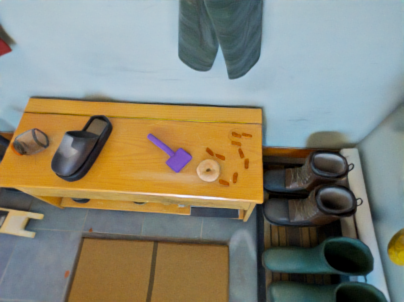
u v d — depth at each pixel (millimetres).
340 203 1141
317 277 1243
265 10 744
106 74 1038
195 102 1145
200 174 977
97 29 853
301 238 1315
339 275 1226
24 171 1048
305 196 1384
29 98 1199
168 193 978
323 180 1144
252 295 1231
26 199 1489
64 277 1310
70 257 1346
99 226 1402
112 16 805
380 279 1068
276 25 782
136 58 946
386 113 1108
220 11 545
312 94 1036
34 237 1399
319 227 1335
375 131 1199
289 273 1254
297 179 1281
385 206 1104
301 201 1248
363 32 785
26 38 919
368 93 1009
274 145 1429
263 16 760
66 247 1368
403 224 1000
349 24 765
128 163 1039
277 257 1195
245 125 1082
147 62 958
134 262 1305
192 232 1362
